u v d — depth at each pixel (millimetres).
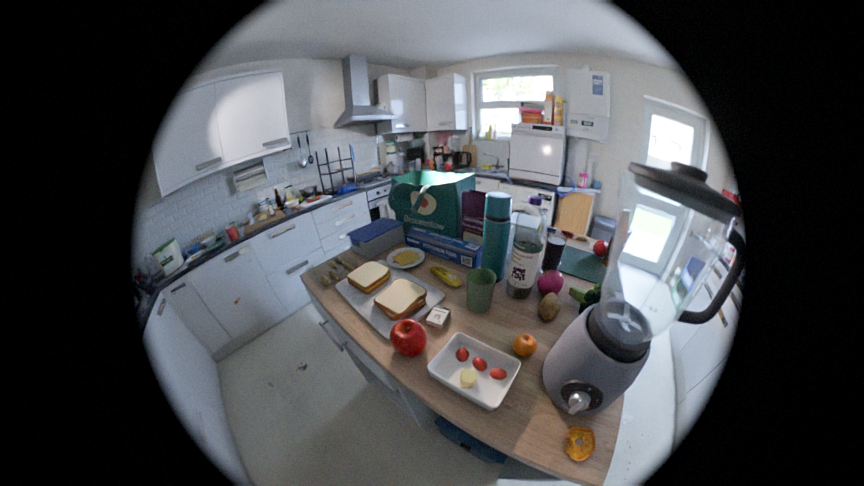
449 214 761
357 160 2286
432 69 2251
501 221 479
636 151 1378
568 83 1309
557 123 1475
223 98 725
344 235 1869
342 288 578
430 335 441
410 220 886
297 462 607
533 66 1626
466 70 2089
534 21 886
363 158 2342
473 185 802
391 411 978
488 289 564
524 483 558
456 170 2475
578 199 1858
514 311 485
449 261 696
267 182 1524
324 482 548
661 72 716
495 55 1728
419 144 2685
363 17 854
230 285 1085
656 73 768
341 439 792
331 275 629
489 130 2400
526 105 1683
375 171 2201
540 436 228
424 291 520
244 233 1128
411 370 365
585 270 594
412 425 906
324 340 1422
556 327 424
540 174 1816
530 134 1703
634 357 174
